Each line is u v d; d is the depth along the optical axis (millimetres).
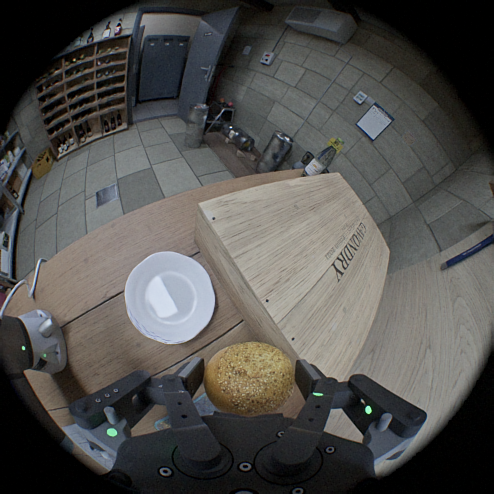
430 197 471
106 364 133
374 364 183
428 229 361
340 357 162
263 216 209
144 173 1250
